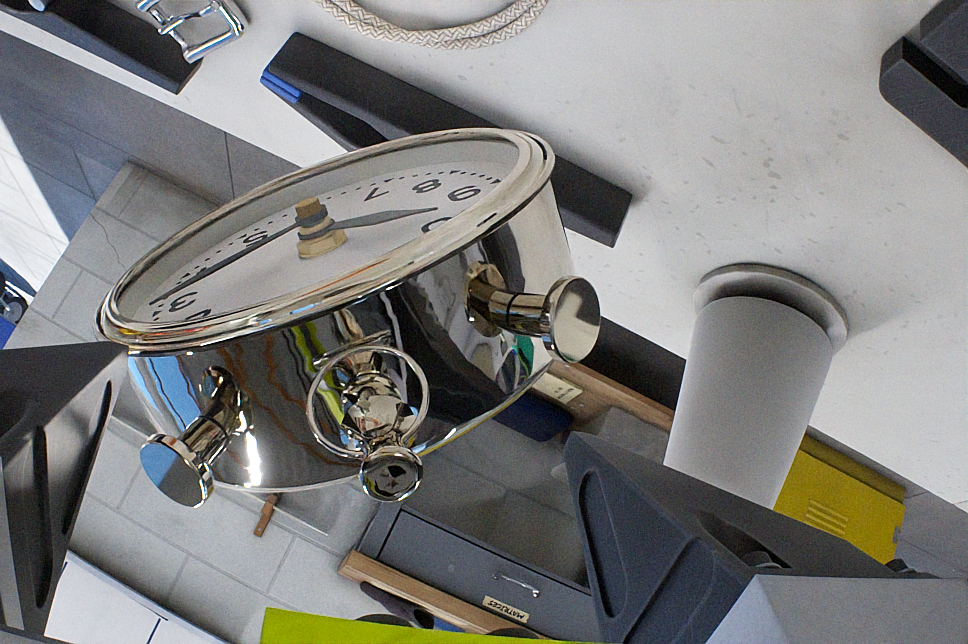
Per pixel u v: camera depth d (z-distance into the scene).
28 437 0.077
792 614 0.080
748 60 0.219
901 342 0.302
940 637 0.081
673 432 0.305
